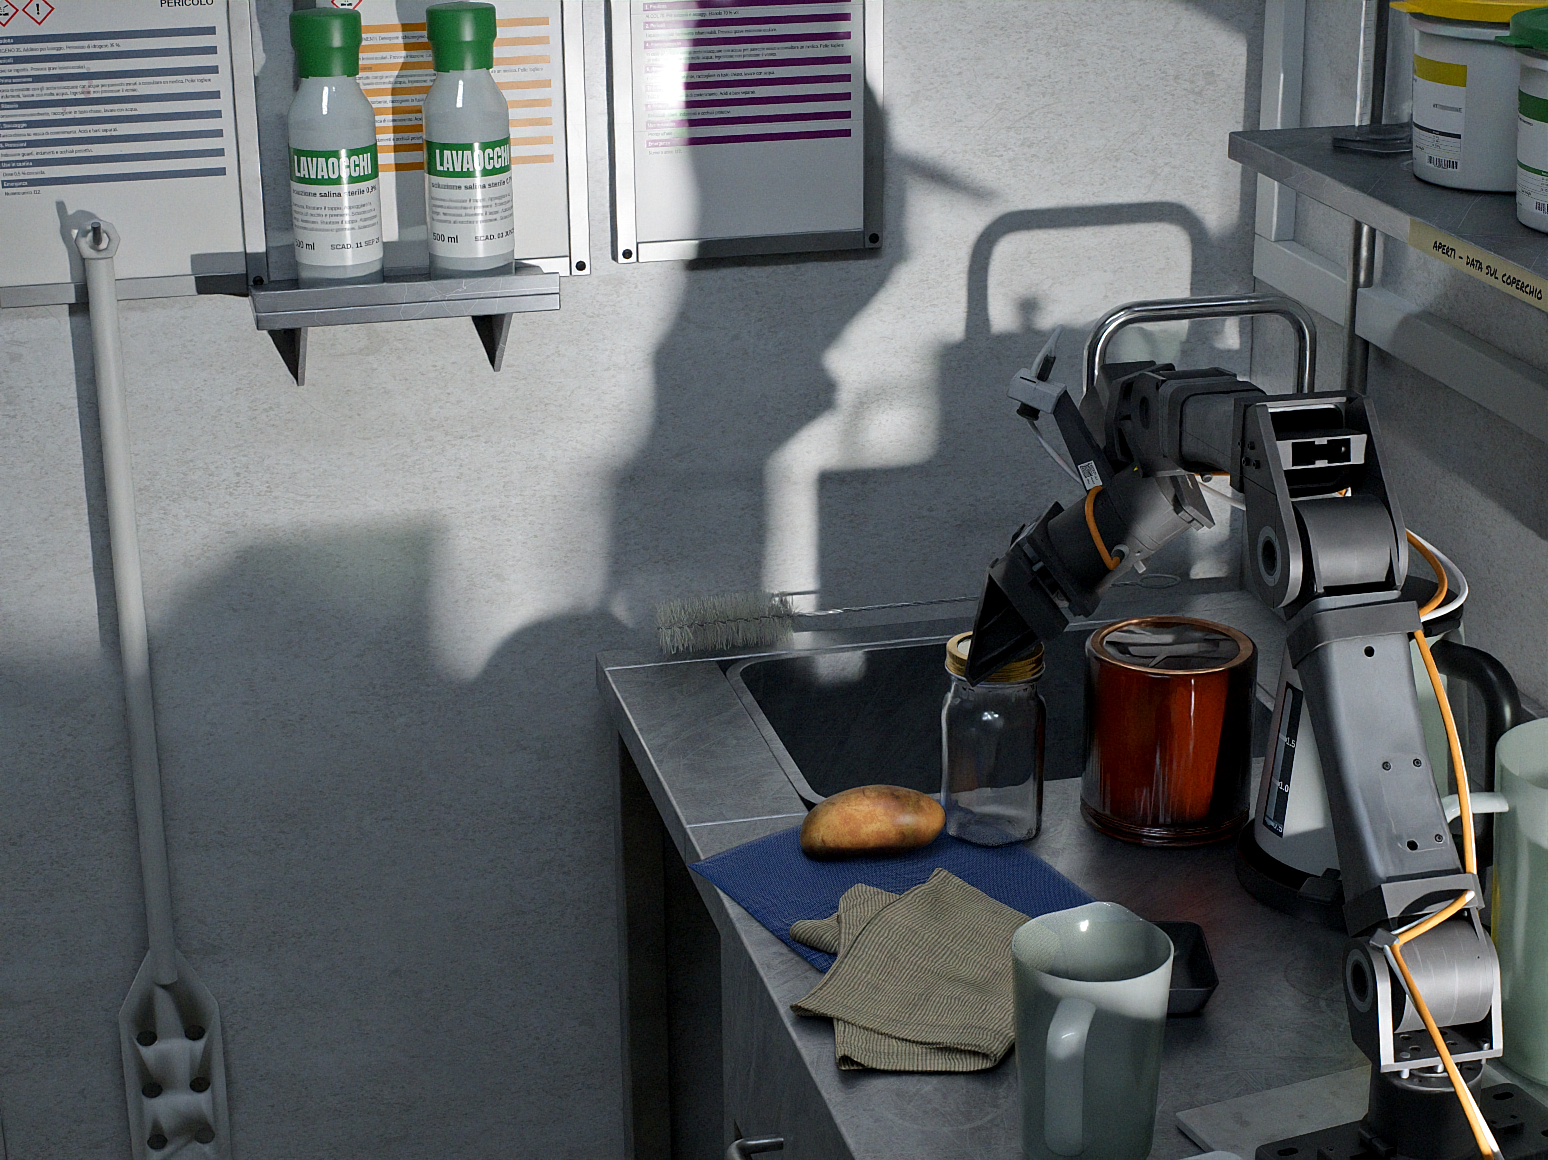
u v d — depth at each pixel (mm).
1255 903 1994
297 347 2346
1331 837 1949
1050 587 1994
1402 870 1621
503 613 2503
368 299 2263
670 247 2416
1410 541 1818
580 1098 2684
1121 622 2136
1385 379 2326
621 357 2451
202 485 2399
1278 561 1685
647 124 2380
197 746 2475
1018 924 1922
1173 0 2465
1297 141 1973
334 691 2489
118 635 2424
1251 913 1979
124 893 2504
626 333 2445
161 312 2342
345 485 2429
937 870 1999
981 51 2438
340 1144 2638
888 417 2530
